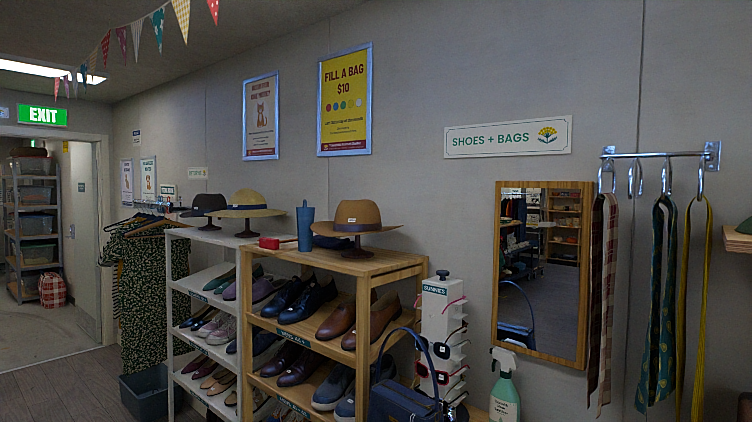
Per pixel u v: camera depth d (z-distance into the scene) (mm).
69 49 2246
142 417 2610
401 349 1562
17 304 5110
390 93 1553
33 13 1765
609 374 995
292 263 2010
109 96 3489
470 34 1320
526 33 1198
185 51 2257
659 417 1012
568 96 1127
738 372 909
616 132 1052
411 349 1529
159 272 2484
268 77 2079
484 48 1289
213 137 2509
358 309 1194
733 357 914
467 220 1351
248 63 2213
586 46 1092
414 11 1465
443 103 1397
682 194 965
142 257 2407
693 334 961
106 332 3863
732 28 896
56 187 5309
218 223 2506
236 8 1690
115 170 3816
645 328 1025
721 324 926
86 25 1895
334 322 1402
